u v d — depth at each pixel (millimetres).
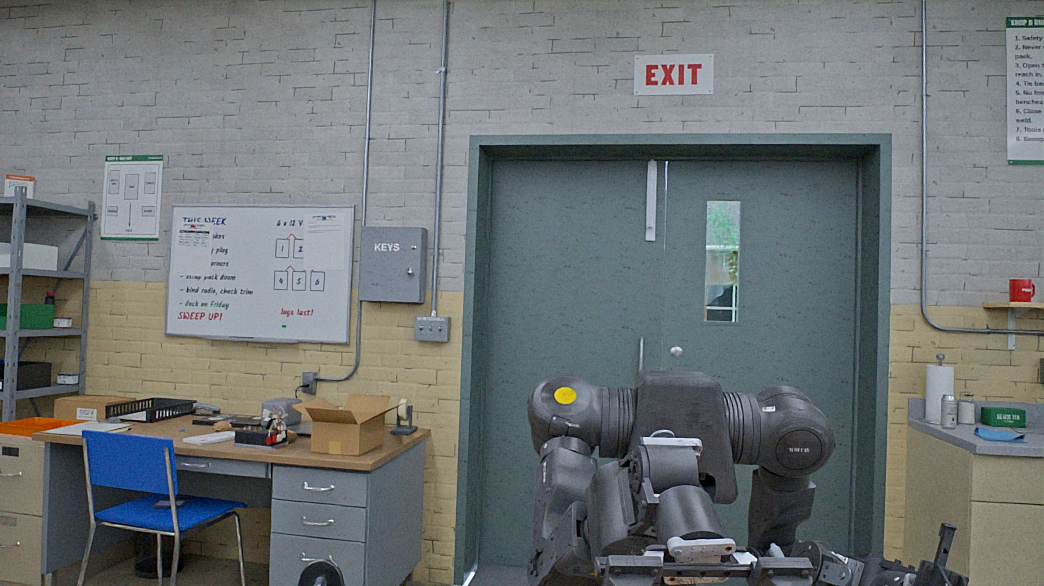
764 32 3026
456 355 3207
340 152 3345
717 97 3050
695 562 554
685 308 3305
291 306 3338
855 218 3188
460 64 3258
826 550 837
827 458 872
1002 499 2272
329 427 2587
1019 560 2255
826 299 3196
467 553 3226
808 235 3221
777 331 3229
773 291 3239
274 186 3398
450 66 3266
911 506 2782
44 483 2737
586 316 3384
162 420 3122
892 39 2932
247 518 3356
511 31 3222
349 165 3334
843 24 2969
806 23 2996
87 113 3603
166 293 3452
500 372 3446
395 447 2745
